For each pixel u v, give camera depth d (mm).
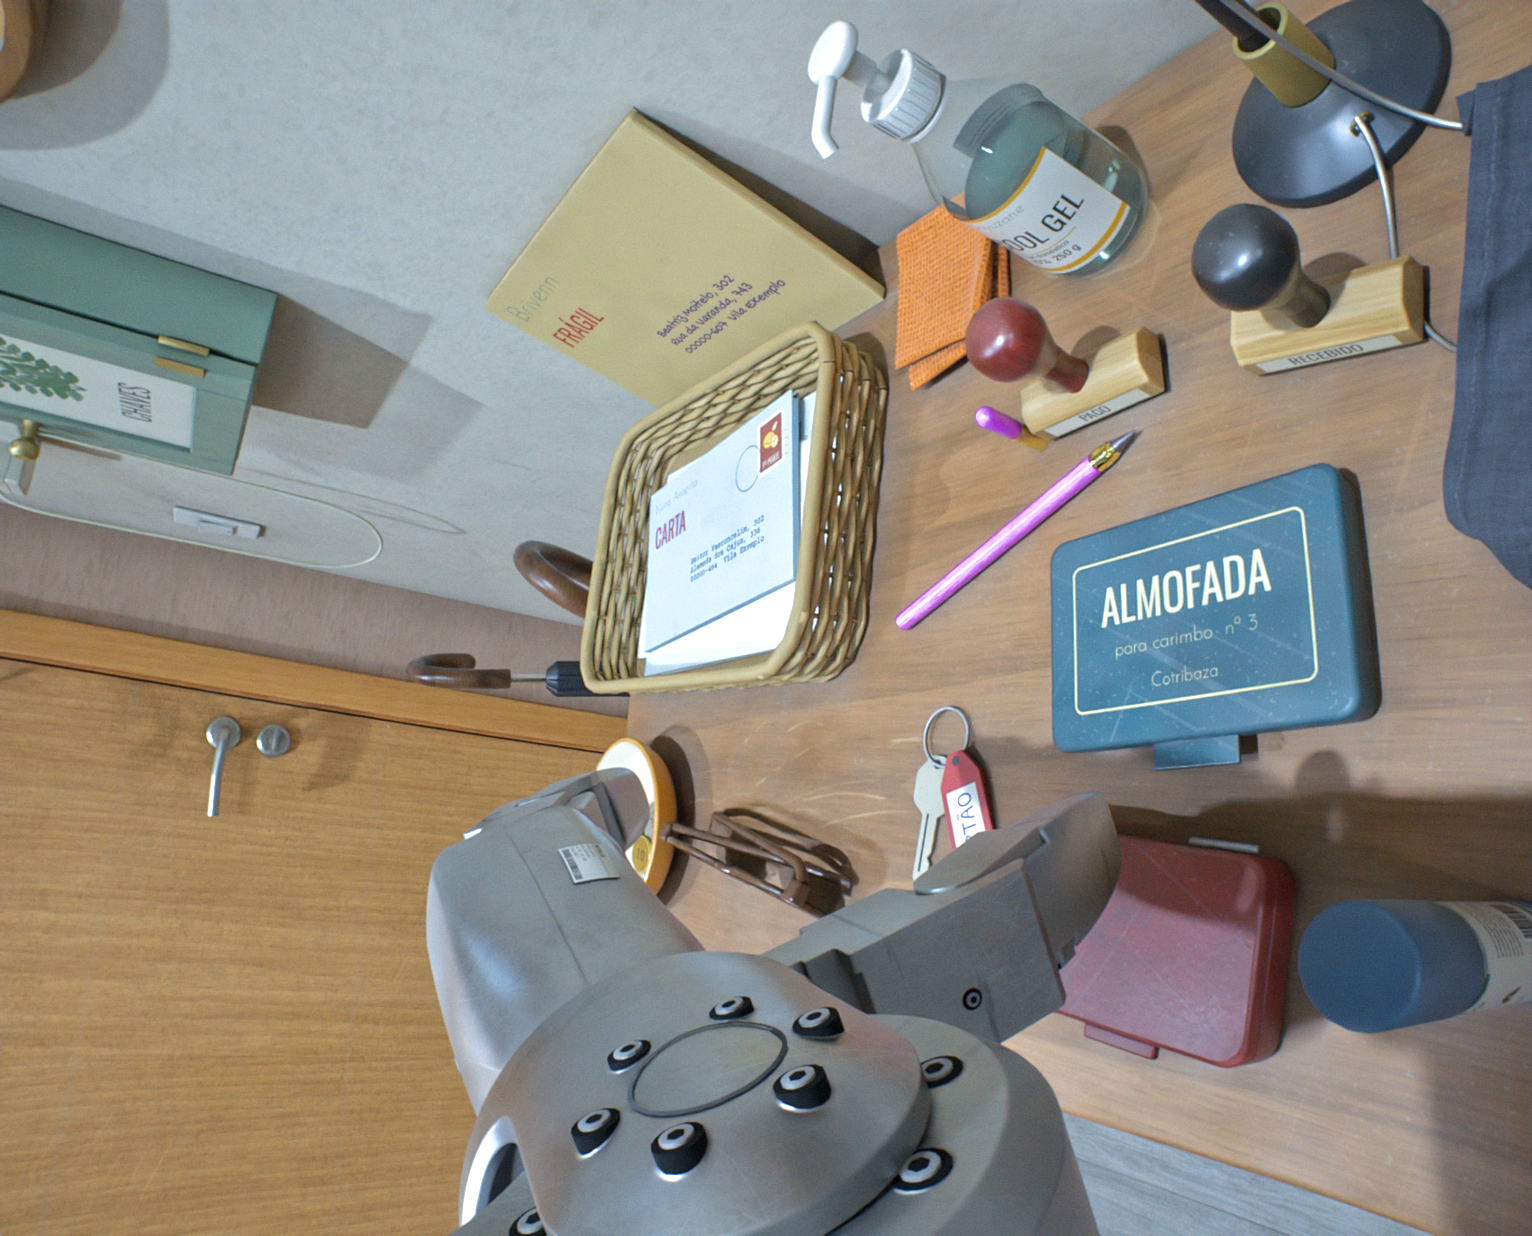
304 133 467
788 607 517
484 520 1138
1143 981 281
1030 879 158
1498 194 220
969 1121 74
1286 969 261
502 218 537
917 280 470
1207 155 347
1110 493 360
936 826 402
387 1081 1427
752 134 453
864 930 151
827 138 311
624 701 1759
